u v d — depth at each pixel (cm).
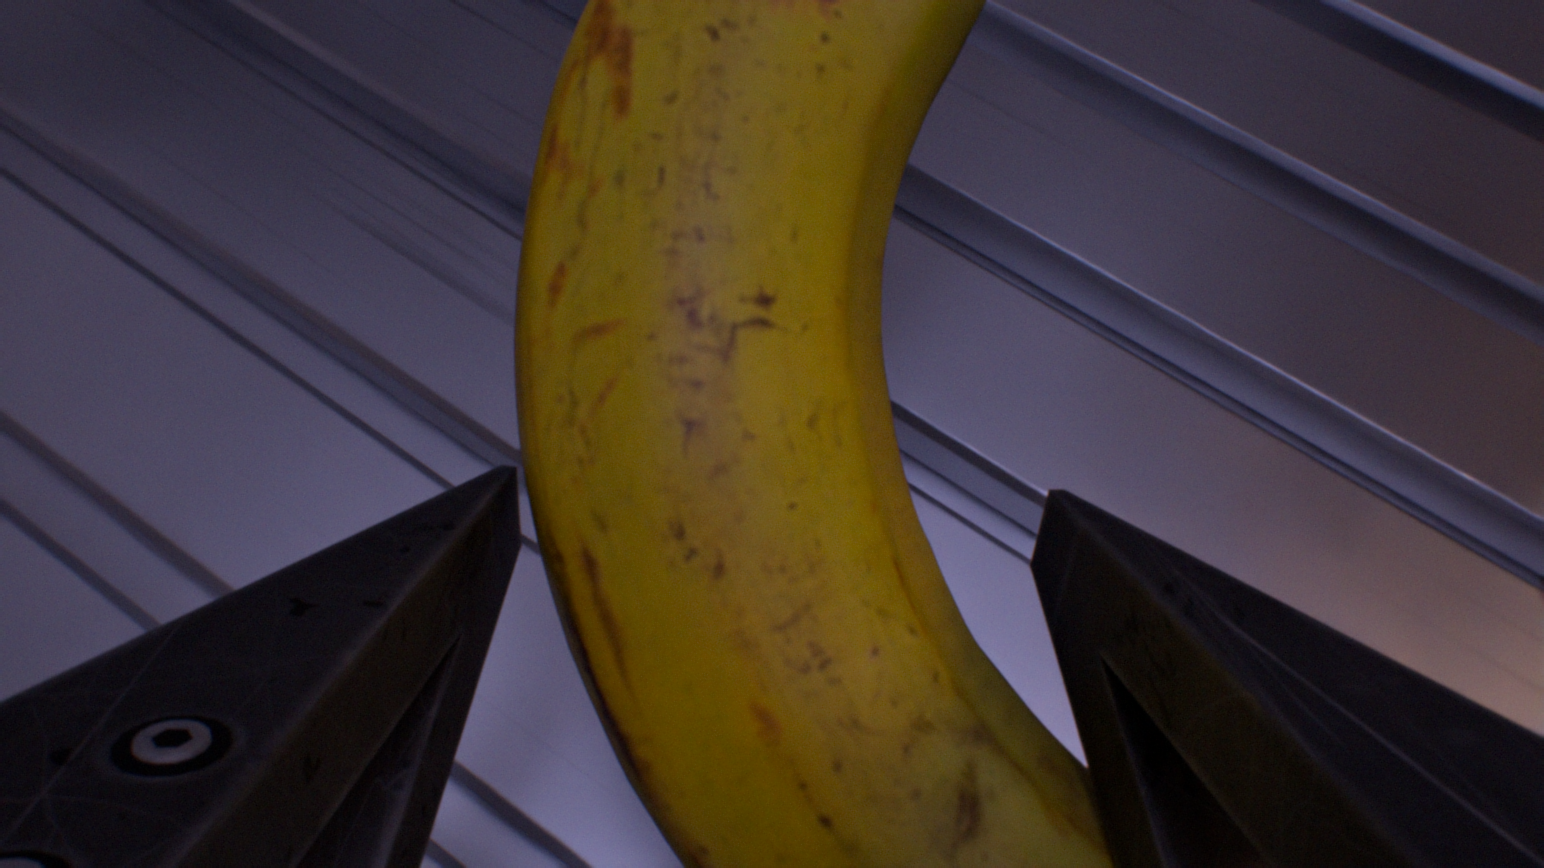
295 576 9.1
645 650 10.4
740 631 10.2
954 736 10.5
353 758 8.2
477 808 17.4
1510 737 7.7
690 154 10.5
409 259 20.0
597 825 16.2
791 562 10.4
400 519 10.3
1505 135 21.7
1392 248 21.4
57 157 21.5
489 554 11.2
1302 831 7.6
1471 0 23.1
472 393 18.9
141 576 18.8
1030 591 17.8
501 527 11.5
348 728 8.1
